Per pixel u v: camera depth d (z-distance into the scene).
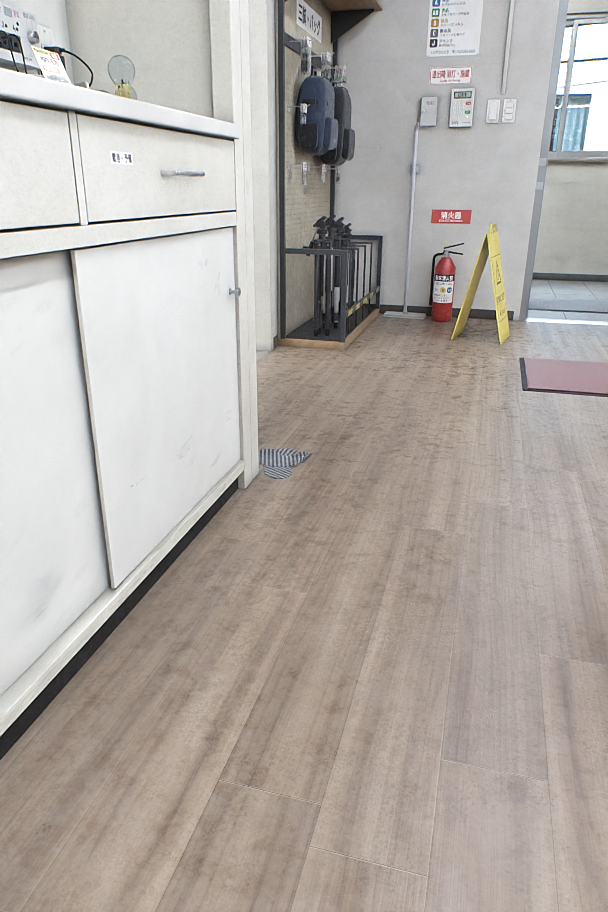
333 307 3.913
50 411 1.024
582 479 1.947
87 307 1.062
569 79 5.605
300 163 3.554
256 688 1.130
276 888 0.809
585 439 2.256
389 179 4.163
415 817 0.900
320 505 1.780
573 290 5.528
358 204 4.266
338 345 3.465
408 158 4.091
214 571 1.473
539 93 3.786
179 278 1.363
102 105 1.001
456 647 1.233
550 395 2.732
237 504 1.783
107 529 1.196
